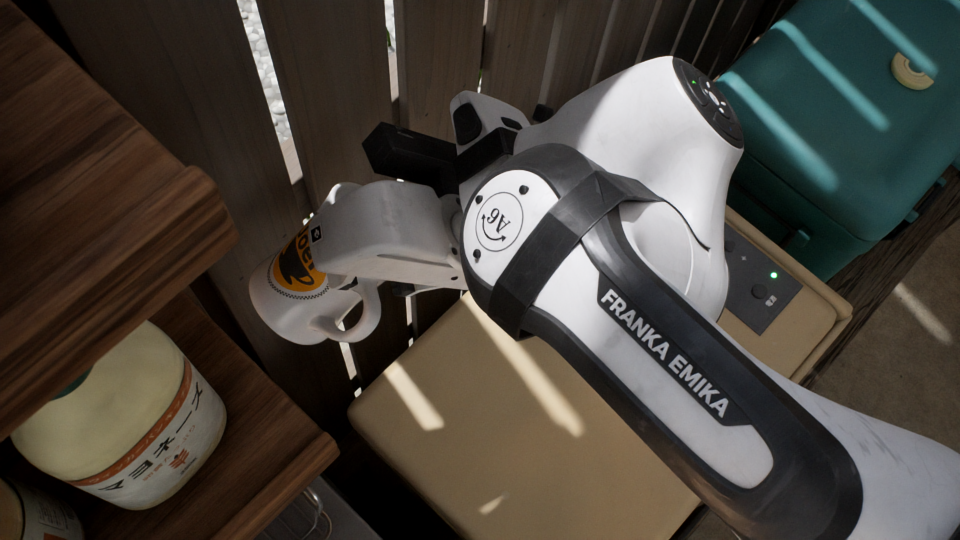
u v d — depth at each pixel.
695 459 0.396
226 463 0.504
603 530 0.972
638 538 0.971
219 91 0.641
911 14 1.320
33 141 0.237
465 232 0.484
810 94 1.256
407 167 0.659
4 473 0.495
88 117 0.241
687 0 1.405
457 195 0.678
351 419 1.011
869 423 0.396
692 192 0.527
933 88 1.272
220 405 0.491
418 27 0.801
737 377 0.391
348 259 0.609
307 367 1.217
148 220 0.218
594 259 0.435
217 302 0.919
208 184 0.222
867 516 0.369
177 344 0.528
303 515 0.926
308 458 0.496
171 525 0.490
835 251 1.301
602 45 1.265
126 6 0.518
